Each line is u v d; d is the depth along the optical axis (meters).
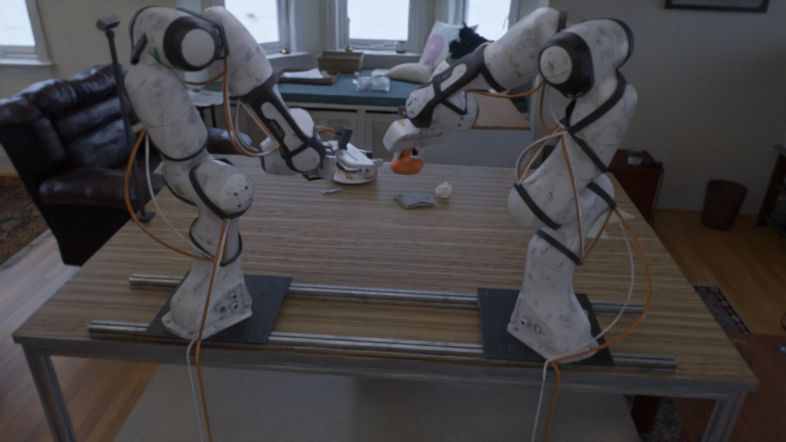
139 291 1.609
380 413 2.071
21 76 4.161
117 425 2.294
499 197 2.230
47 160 2.916
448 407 2.104
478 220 2.050
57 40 4.028
